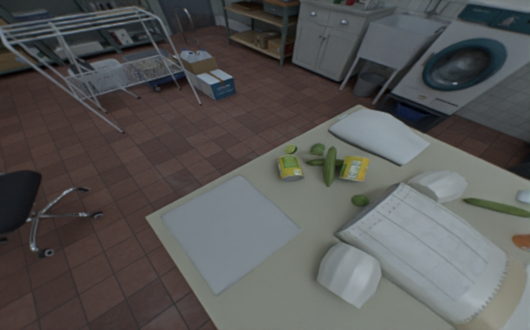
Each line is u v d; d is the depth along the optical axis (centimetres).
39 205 141.3
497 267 41.5
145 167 163.4
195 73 210.4
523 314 38.3
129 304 104.9
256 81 251.9
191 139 184.5
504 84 167.3
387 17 172.4
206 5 350.3
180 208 56.6
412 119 194.6
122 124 198.0
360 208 56.7
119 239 126.3
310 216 55.1
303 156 69.3
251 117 205.4
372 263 39.9
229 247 49.9
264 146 178.9
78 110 212.6
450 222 45.1
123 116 206.2
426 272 39.5
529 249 47.9
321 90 238.6
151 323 99.9
